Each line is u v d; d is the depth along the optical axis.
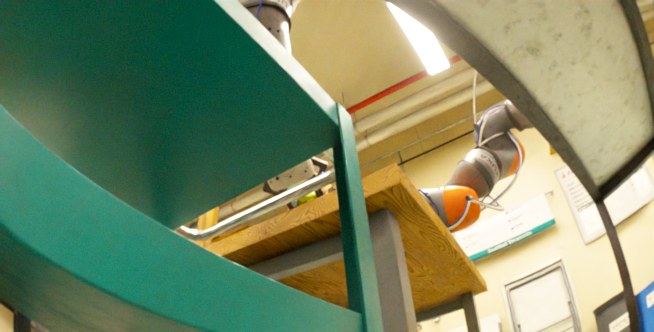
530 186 2.722
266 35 0.378
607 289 1.792
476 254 2.643
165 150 0.464
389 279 0.539
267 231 0.685
